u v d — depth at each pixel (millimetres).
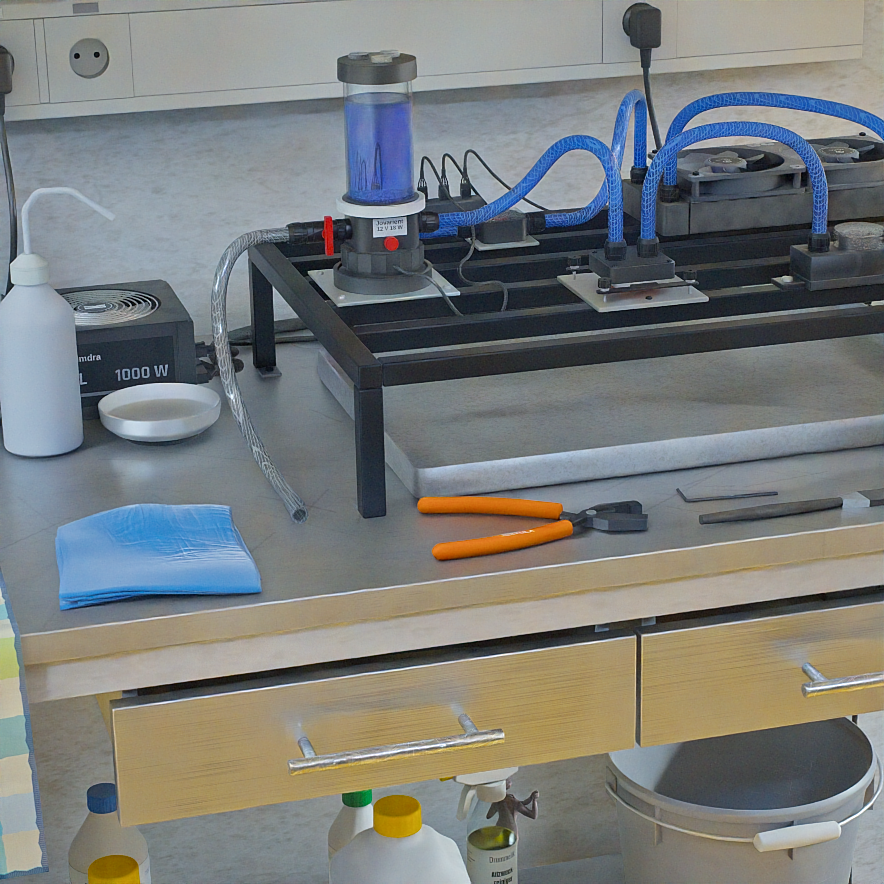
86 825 2307
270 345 2202
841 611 1829
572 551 1753
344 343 1842
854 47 2371
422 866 2160
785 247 2145
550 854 2661
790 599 2028
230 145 2282
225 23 2179
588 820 2661
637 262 1945
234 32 2185
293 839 2558
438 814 2601
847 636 1839
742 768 2479
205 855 2533
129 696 1711
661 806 2241
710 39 2324
